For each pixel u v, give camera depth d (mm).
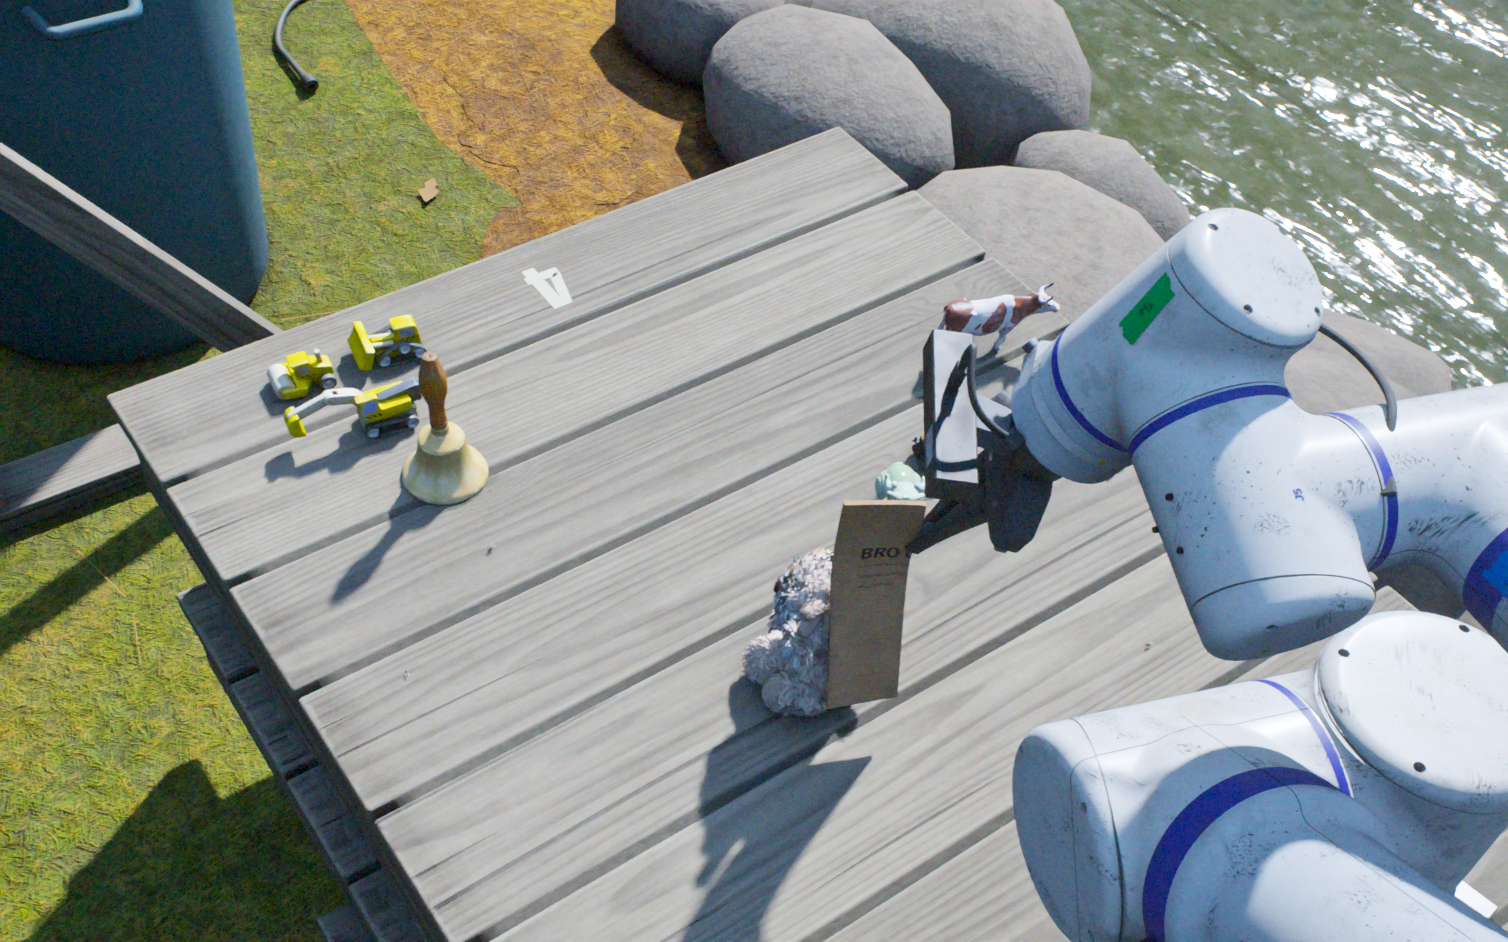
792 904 1283
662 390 1664
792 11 2866
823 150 1958
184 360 2406
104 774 1933
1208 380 942
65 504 2188
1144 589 1525
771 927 1268
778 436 1630
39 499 2160
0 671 2021
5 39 1942
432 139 2807
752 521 1551
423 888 1272
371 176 2727
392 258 2591
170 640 2067
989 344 1743
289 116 2823
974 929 1278
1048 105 3083
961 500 1066
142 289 2034
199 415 1598
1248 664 1489
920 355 1725
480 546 1509
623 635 1450
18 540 2160
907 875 1311
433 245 2619
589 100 2912
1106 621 1496
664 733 1382
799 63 2733
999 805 1356
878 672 1351
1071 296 2463
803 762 1372
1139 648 1477
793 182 1912
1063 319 1778
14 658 2035
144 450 1562
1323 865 918
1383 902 875
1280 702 1099
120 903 1825
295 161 2740
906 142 2705
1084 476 1062
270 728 1710
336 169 2733
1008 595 1509
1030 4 3125
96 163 2111
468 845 1299
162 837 1882
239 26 2994
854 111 2692
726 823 1328
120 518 2196
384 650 1428
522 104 2890
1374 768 1062
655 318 1737
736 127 2774
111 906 1822
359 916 1703
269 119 2813
